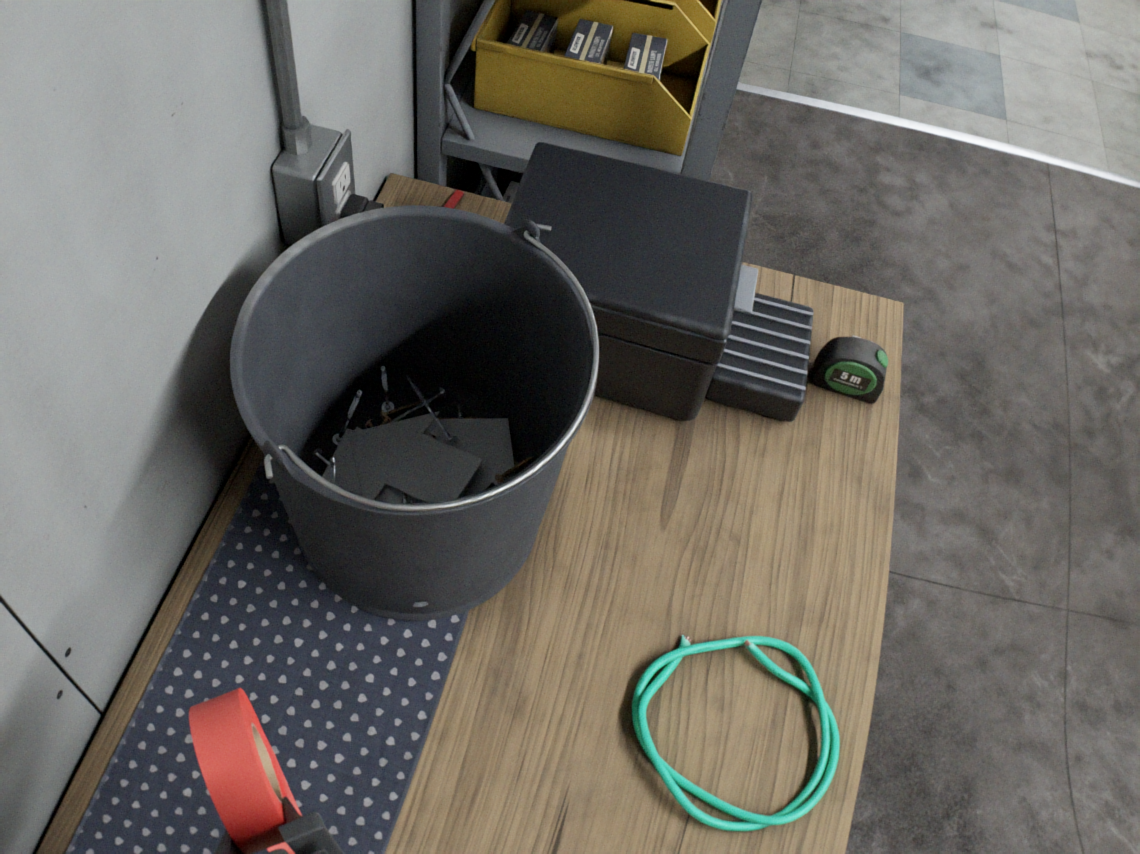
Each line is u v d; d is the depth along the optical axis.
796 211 2.459
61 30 0.578
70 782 0.809
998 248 2.380
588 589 0.929
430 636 0.897
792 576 0.937
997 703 1.624
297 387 0.953
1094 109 2.744
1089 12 3.079
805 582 0.932
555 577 0.937
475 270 0.930
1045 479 1.943
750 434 1.043
